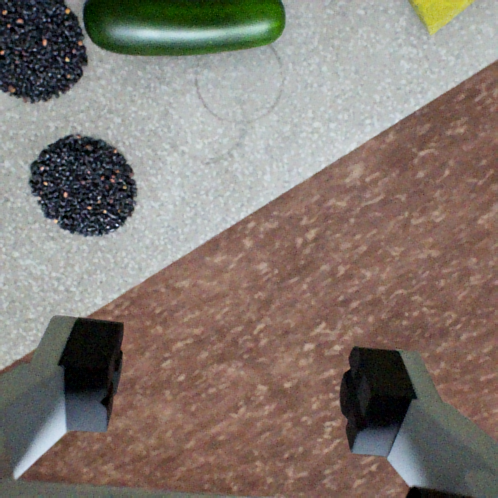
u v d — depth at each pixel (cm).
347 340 157.8
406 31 43.0
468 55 43.5
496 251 145.8
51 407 10.3
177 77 45.0
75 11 43.4
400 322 154.9
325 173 139.7
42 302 53.4
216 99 45.5
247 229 146.2
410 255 147.2
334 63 44.1
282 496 181.0
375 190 140.9
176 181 48.3
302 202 142.8
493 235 144.2
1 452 8.2
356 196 141.7
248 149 47.0
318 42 43.6
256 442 173.0
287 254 148.5
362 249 147.1
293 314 155.3
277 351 160.1
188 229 50.0
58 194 48.5
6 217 50.2
